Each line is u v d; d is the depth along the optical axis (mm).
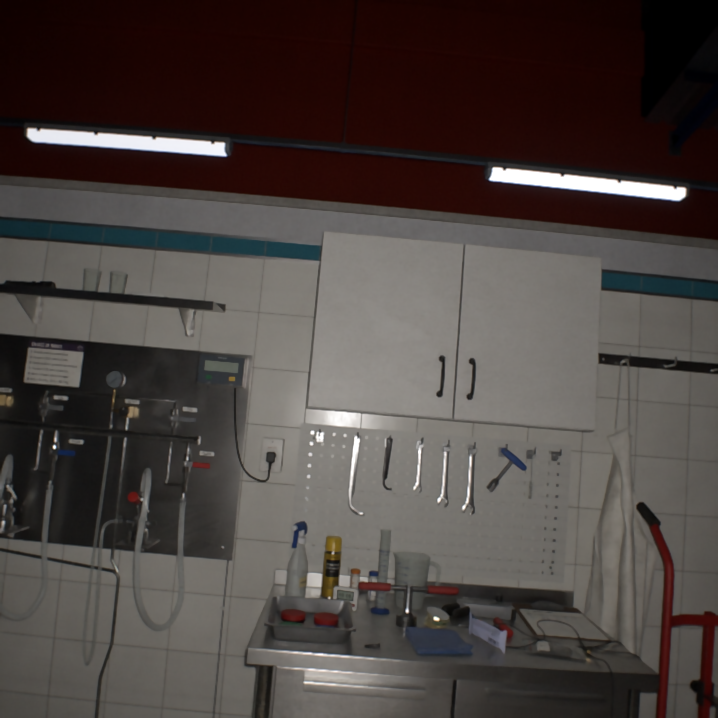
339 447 2081
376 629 1671
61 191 2180
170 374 2090
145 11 5319
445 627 1734
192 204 2187
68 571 2042
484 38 5372
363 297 1862
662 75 5236
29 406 2065
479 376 1846
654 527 1849
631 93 5430
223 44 5377
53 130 3496
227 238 2177
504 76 5413
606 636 1740
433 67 5404
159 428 2069
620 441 2069
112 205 2179
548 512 2075
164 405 2078
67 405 2069
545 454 2096
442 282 1874
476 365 1850
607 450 2133
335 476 2070
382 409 1828
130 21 5305
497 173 3541
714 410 2158
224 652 2028
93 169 5225
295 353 2140
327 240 1878
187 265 2163
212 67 5351
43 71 5309
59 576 2039
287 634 1521
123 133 3505
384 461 2043
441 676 1461
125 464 2054
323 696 1460
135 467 2054
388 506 2065
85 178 5215
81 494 2039
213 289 2157
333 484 2067
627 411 2149
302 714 1454
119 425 2067
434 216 2193
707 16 4548
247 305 2154
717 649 2069
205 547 2032
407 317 1860
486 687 1472
